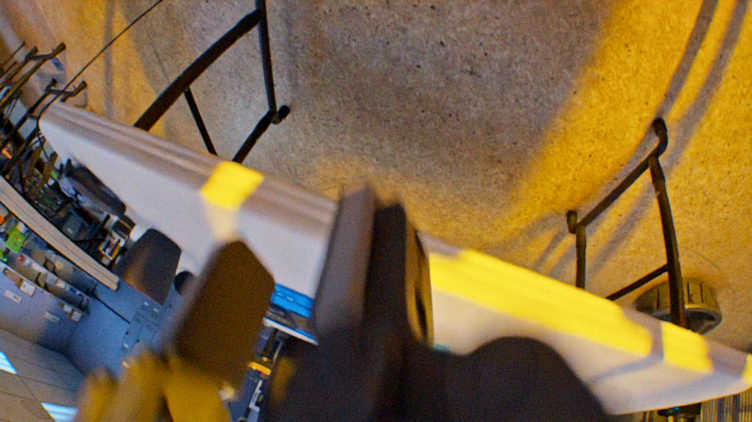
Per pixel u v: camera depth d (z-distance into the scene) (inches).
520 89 28.55
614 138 27.82
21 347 128.58
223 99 44.24
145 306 189.95
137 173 11.95
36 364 127.60
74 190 14.61
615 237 38.81
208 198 11.28
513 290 10.71
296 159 50.67
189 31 34.87
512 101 30.00
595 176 32.69
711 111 19.50
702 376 9.86
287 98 40.38
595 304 10.70
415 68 31.11
